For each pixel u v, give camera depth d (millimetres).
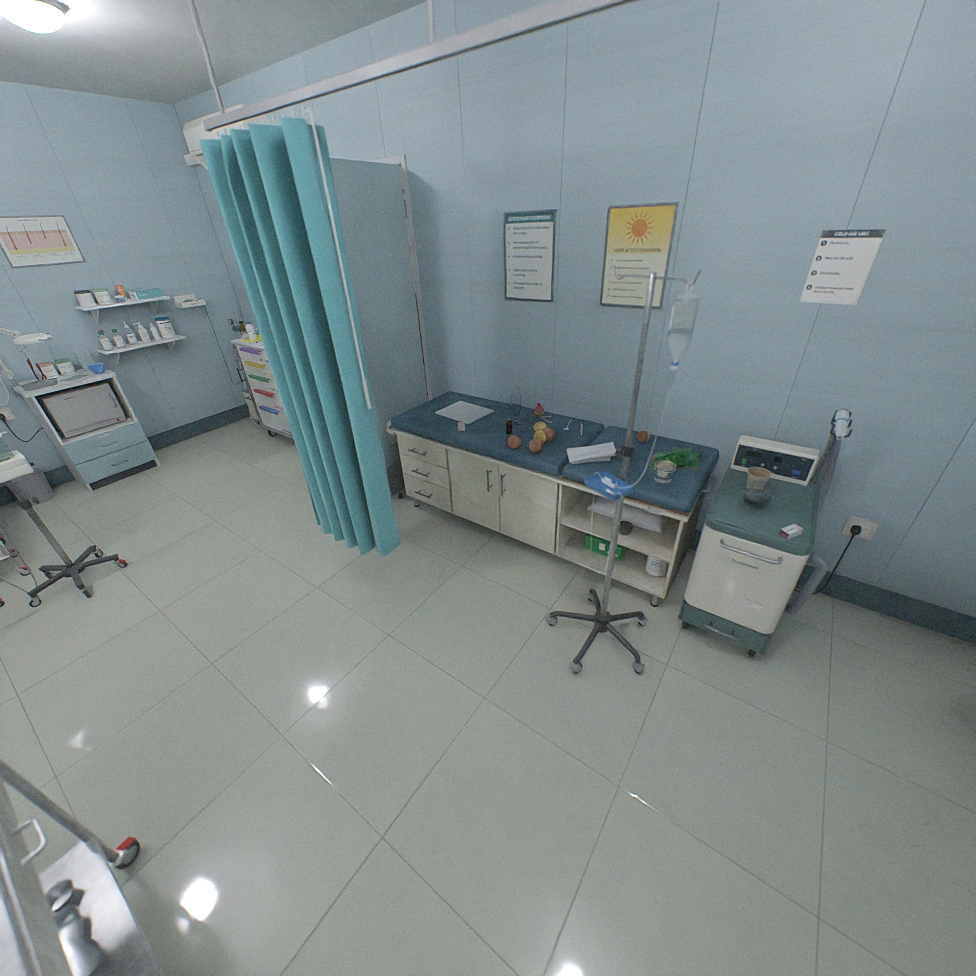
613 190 2010
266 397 3890
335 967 1207
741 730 1703
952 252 1498
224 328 4355
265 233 1532
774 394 2001
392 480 3218
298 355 1757
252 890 1355
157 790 1612
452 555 2667
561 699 1844
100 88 3101
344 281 1541
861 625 2097
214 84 1474
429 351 3148
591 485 1589
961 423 1679
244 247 1691
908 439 1793
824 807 1475
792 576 1638
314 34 2410
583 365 2492
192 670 2048
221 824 1510
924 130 1416
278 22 2248
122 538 2969
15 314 3188
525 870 1368
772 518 1721
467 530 2874
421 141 2453
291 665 2047
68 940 1104
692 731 1708
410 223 2736
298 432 2089
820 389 1891
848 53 1436
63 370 3389
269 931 1275
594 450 2161
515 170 2225
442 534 2849
